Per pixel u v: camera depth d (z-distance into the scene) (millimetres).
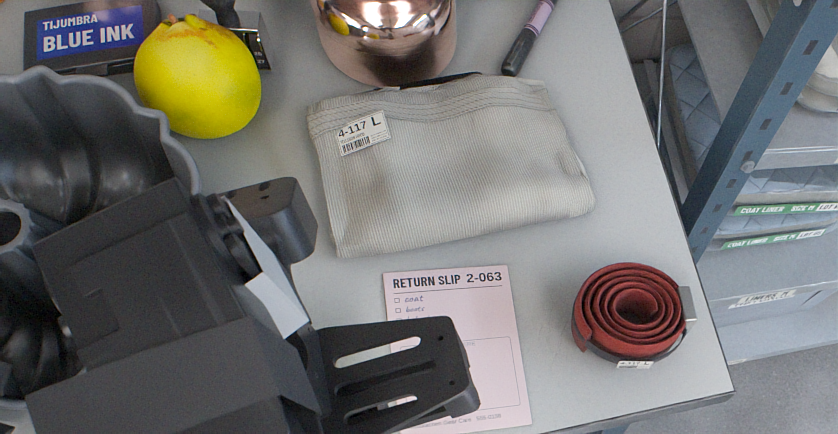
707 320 627
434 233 542
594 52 663
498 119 570
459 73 609
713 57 686
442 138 559
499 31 634
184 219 170
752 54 705
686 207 796
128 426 160
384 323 296
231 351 170
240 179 520
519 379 553
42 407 155
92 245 165
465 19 625
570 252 599
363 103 530
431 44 554
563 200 575
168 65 440
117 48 493
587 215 614
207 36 454
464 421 530
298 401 189
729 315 1408
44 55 471
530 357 563
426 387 287
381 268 541
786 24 522
